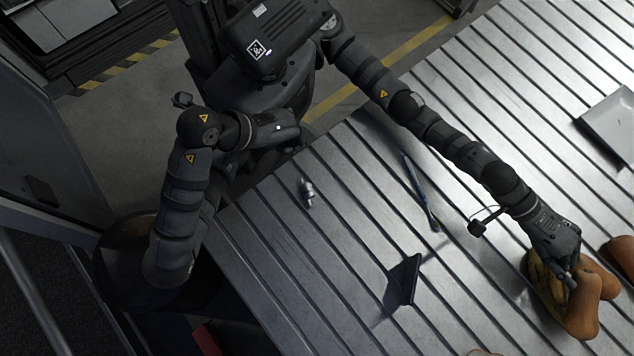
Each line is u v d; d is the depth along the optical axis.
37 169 1.207
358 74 0.940
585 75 1.063
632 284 0.900
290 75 0.867
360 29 2.025
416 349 0.862
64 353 1.024
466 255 0.925
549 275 0.844
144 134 1.832
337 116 1.874
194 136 0.570
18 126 1.271
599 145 1.002
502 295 0.899
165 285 0.677
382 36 2.014
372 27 2.030
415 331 0.862
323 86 1.922
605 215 0.947
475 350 0.833
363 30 2.024
